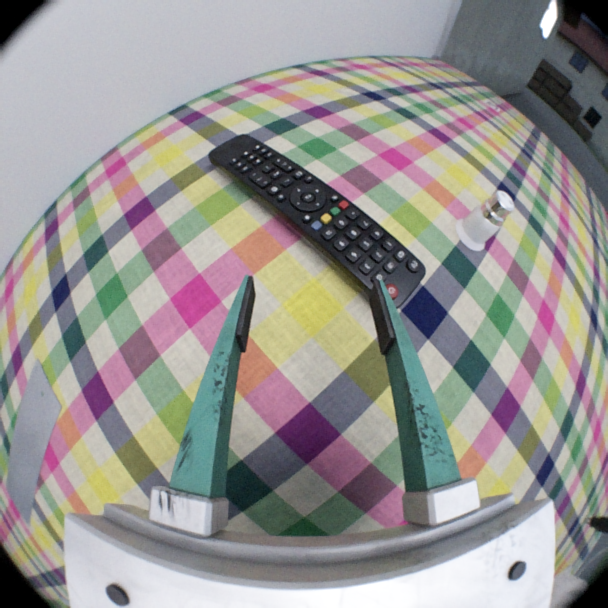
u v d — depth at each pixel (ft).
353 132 0.777
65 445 0.387
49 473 0.332
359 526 0.400
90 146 0.640
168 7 0.314
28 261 0.558
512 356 0.541
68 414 0.421
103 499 0.355
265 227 0.618
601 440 0.412
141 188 0.659
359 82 0.969
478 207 0.556
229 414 0.237
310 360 0.522
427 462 0.176
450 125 0.891
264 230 0.615
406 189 0.692
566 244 0.721
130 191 0.655
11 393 0.387
